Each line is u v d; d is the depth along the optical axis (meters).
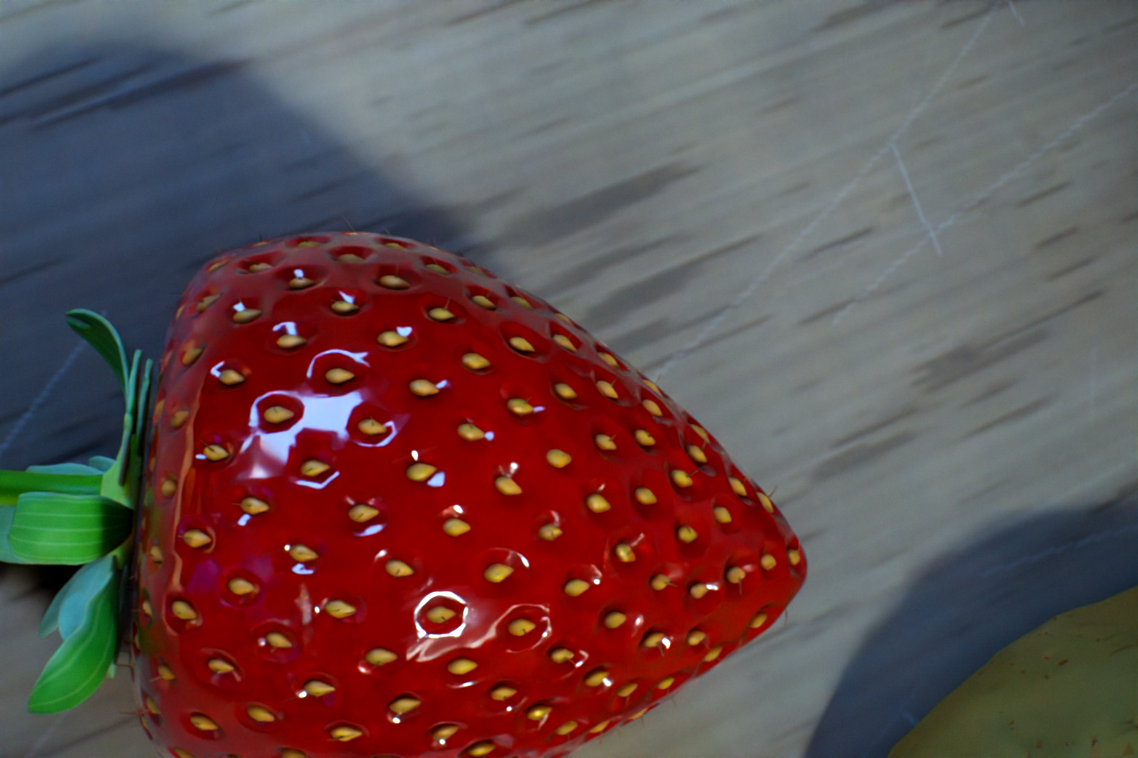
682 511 0.126
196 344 0.122
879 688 0.162
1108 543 0.170
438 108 0.155
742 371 0.161
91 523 0.123
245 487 0.117
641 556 0.124
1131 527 0.171
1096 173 0.173
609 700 0.126
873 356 0.165
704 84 0.162
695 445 0.130
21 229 0.144
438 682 0.118
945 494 0.165
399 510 0.116
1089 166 0.173
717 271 0.161
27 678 0.142
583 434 0.122
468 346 0.121
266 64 0.151
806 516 0.161
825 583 0.161
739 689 0.158
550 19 0.159
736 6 0.164
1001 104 0.171
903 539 0.164
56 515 0.122
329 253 0.125
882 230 0.166
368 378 0.118
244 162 0.150
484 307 0.125
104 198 0.147
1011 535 0.167
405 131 0.154
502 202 0.156
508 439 0.119
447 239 0.154
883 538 0.163
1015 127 0.171
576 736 0.127
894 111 0.167
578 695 0.124
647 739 0.156
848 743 0.161
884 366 0.165
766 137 0.163
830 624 0.161
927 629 0.164
